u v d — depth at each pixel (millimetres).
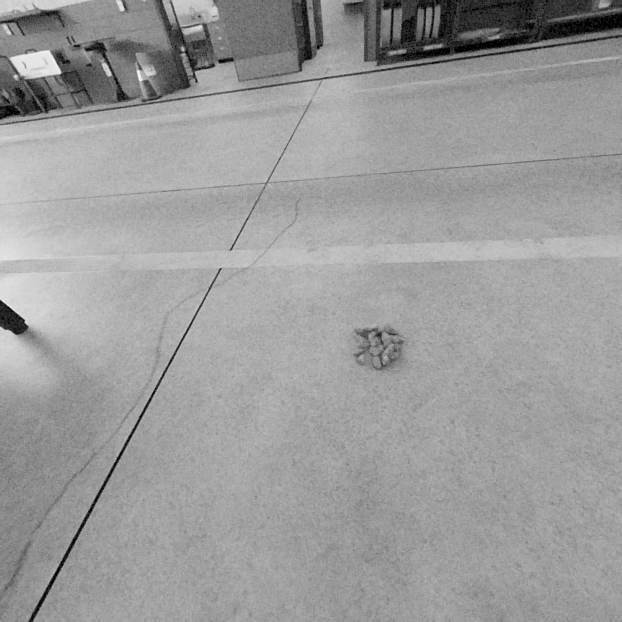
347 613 391
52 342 849
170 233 1244
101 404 676
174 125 2884
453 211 1078
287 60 4518
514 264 833
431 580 403
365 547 436
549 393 563
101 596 435
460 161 1388
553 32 4028
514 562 405
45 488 557
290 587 416
